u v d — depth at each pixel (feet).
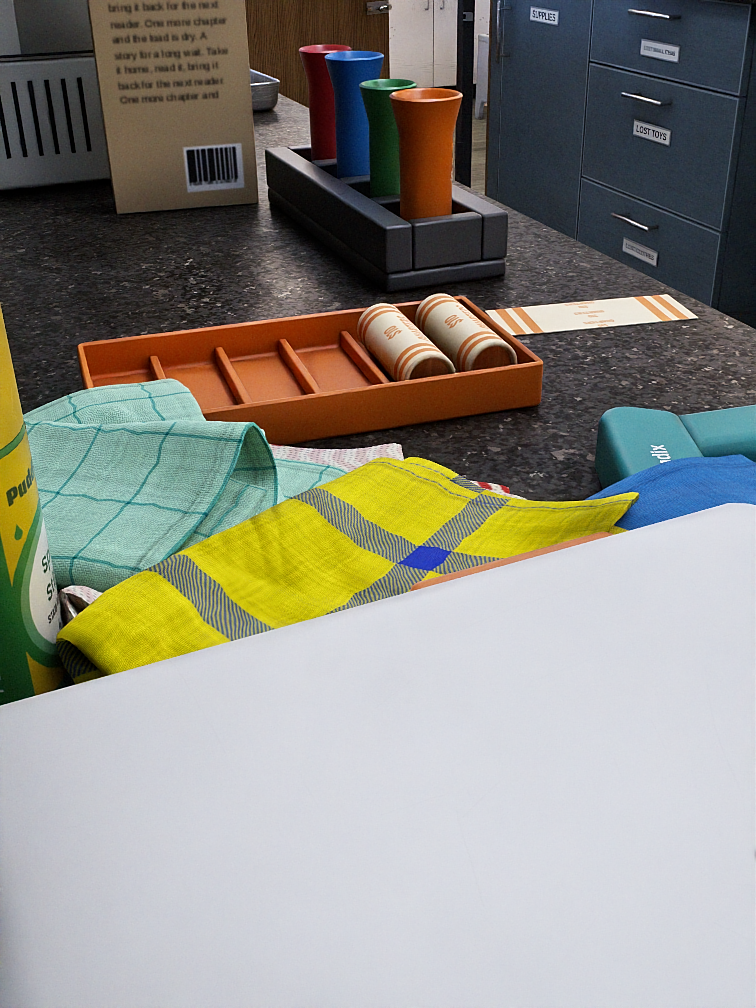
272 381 1.747
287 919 0.353
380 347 1.722
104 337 1.966
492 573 0.531
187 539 1.198
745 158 8.113
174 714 0.441
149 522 1.200
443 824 0.387
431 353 1.622
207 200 2.731
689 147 8.491
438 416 1.629
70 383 1.786
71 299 2.150
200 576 1.092
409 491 1.293
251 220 2.632
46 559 1.006
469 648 0.475
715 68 8.041
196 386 1.734
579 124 9.840
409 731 0.430
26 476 0.955
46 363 1.863
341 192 2.318
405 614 0.498
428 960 0.338
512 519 1.222
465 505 1.276
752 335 1.924
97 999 0.328
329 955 0.341
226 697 0.449
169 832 0.386
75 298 2.154
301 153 2.720
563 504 1.219
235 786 0.405
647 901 0.357
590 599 0.506
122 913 0.356
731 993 0.327
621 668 0.462
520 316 2.018
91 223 2.632
